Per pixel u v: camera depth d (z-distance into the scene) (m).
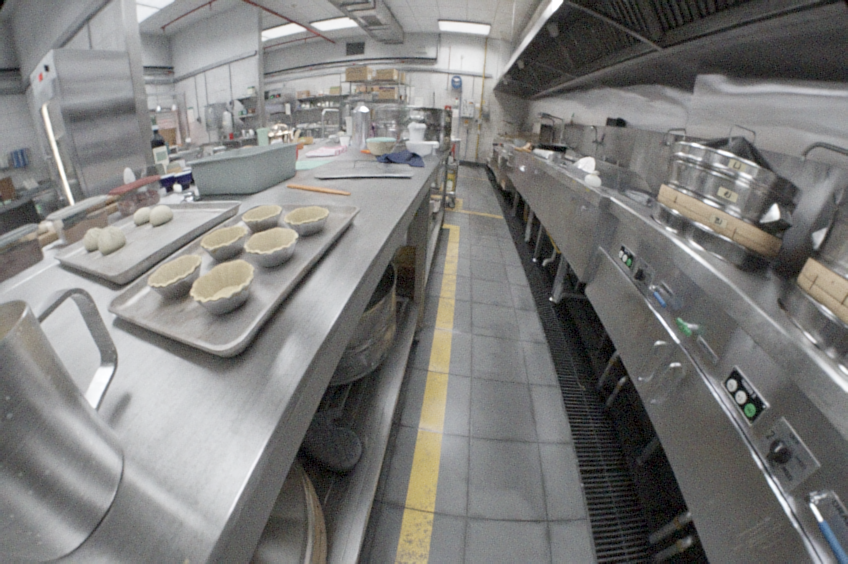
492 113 6.382
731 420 0.369
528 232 2.631
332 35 5.584
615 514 0.705
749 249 0.489
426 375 1.252
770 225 0.441
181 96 3.907
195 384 0.163
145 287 0.241
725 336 0.436
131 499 0.087
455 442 0.981
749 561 0.224
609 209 1.061
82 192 1.075
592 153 2.511
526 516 0.741
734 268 0.523
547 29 2.147
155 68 3.217
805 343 0.235
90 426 0.081
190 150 2.124
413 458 0.918
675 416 0.553
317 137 6.656
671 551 0.470
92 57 0.872
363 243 0.385
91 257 0.306
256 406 0.161
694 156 0.597
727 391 0.403
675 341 0.609
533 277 2.107
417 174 0.851
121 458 0.099
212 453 0.126
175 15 2.634
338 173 0.783
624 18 1.429
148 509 0.087
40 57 1.031
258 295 0.259
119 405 0.128
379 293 1.014
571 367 1.336
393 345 1.076
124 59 1.111
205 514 0.098
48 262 0.286
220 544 0.092
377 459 0.694
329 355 0.238
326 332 0.231
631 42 1.532
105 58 0.965
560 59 2.982
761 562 0.201
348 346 0.778
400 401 1.124
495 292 1.879
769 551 0.195
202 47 3.418
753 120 0.712
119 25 1.008
